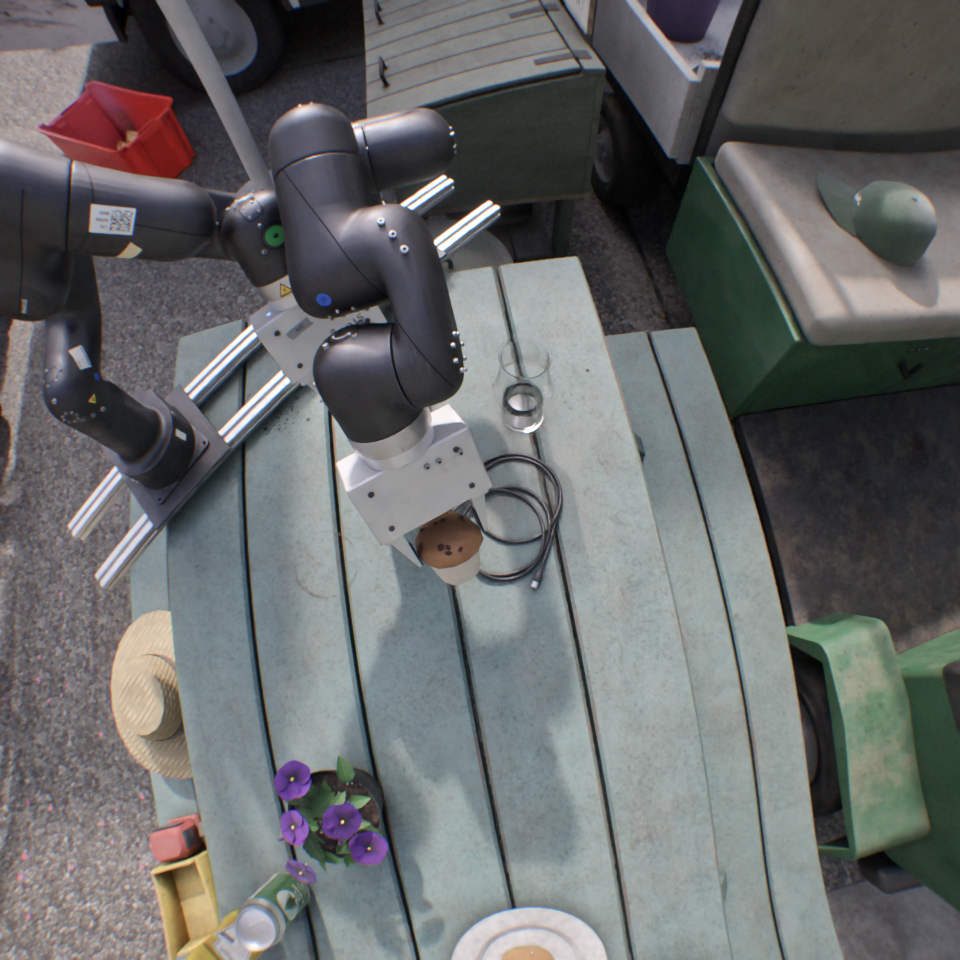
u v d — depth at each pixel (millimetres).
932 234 773
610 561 735
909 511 1165
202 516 766
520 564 737
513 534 750
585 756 658
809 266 834
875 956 1097
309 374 577
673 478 1081
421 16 1095
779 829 854
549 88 940
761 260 965
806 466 1208
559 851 617
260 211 424
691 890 588
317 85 2221
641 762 652
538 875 607
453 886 603
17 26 1765
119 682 857
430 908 592
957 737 714
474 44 996
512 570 735
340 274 385
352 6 2534
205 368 845
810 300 835
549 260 889
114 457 680
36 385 1717
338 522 776
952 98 873
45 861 1205
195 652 704
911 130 934
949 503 1167
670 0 1224
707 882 590
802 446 1223
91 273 498
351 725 675
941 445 1218
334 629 715
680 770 646
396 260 376
